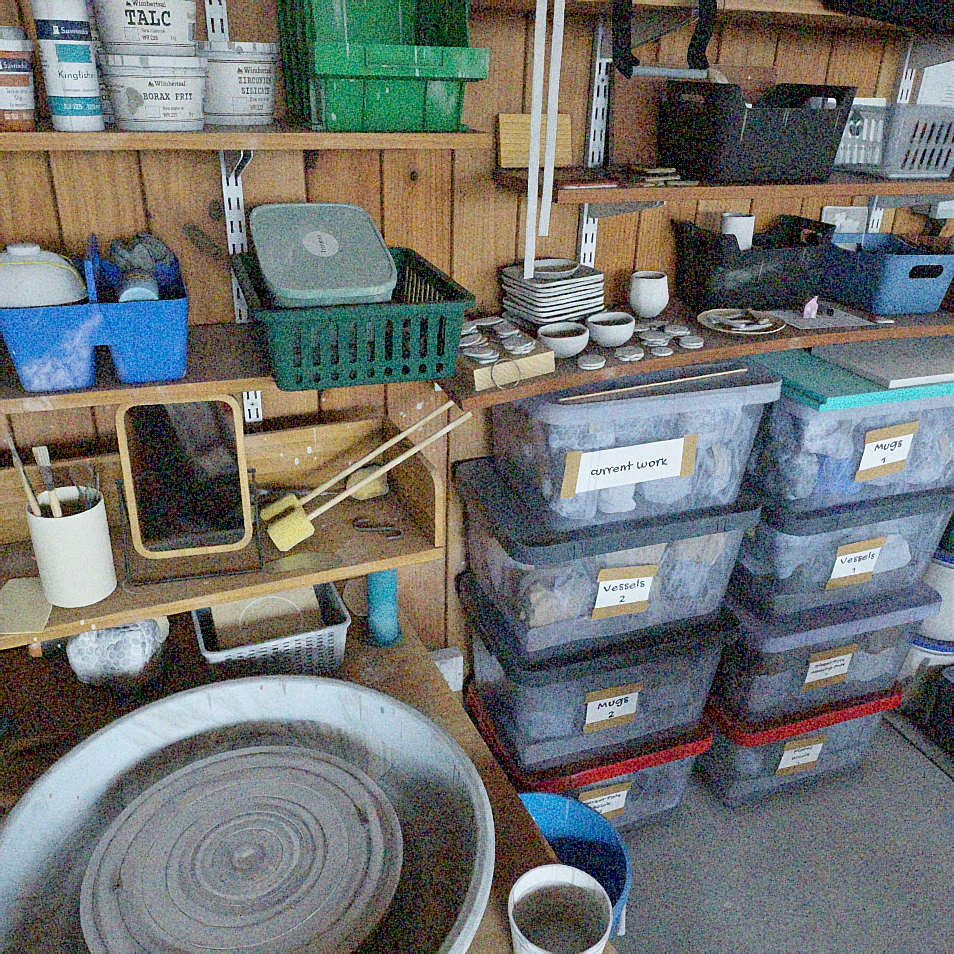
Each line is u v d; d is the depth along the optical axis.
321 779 0.982
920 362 1.420
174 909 0.828
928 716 1.951
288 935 0.807
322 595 1.326
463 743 1.110
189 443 1.086
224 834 0.909
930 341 1.533
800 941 1.495
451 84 1.031
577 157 1.381
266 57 1.043
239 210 1.223
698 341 1.294
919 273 1.543
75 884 0.901
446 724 1.141
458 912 0.877
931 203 1.616
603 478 1.287
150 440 1.073
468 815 0.932
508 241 1.401
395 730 1.057
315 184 1.260
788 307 1.489
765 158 1.246
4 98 0.881
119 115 0.943
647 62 1.323
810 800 1.785
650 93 1.337
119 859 0.878
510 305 1.371
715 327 1.338
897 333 1.399
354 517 1.273
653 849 1.662
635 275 1.434
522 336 1.281
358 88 0.999
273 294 1.005
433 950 0.845
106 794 0.999
